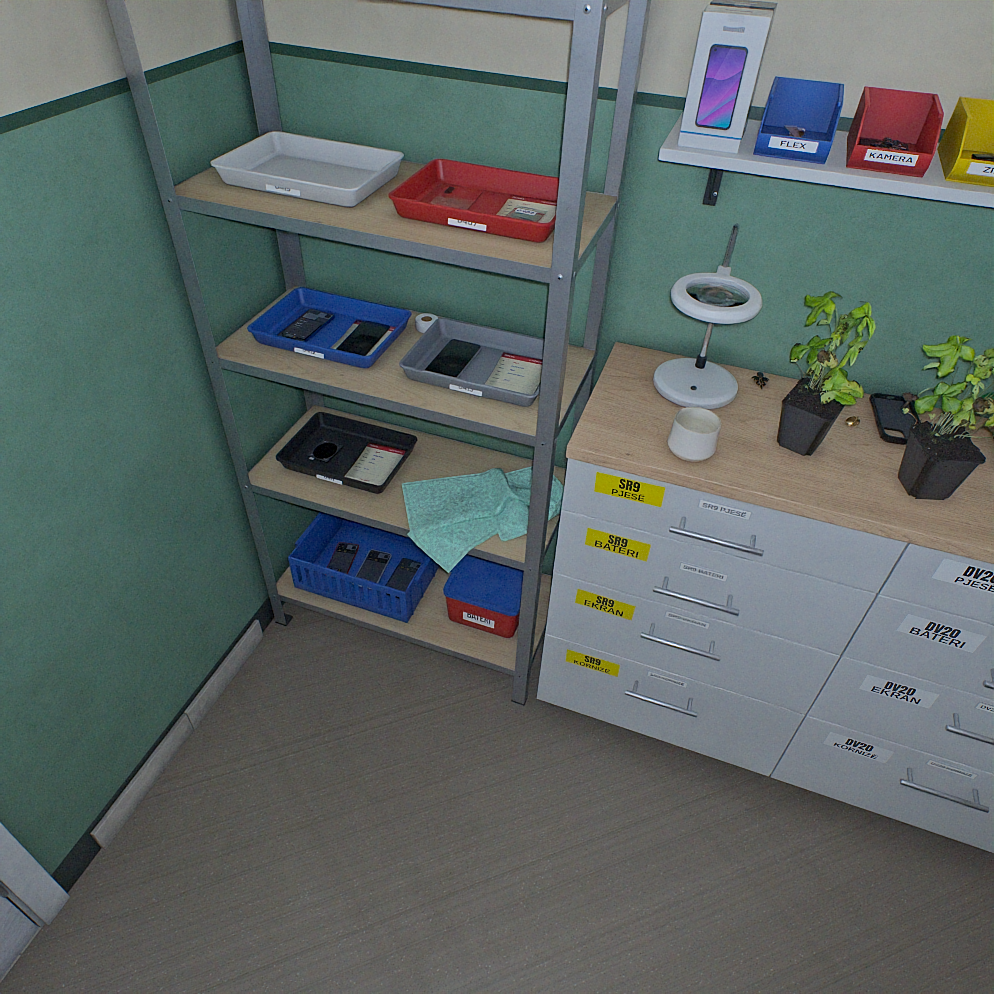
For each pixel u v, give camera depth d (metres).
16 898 1.487
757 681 1.598
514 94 1.373
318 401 2.052
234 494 1.839
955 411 1.164
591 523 1.469
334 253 1.730
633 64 1.274
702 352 1.491
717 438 1.298
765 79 1.227
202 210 1.338
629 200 1.423
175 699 1.826
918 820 1.710
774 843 1.766
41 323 1.198
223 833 1.735
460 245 1.229
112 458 1.418
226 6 1.408
